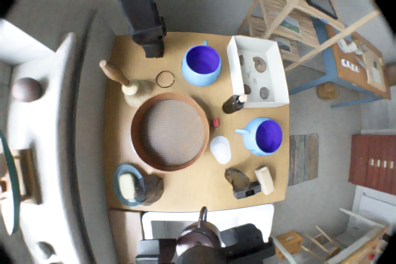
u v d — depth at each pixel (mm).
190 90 328
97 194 267
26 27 94
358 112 1473
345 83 655
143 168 316
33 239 146
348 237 1307
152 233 319
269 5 584
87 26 220
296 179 1319
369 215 1096
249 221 445
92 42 224
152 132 316
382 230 668
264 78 342
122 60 314
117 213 298
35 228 148
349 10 474
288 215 1316
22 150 142
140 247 112
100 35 245
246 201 337
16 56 127
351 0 403
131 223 301
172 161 323
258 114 343
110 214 296
